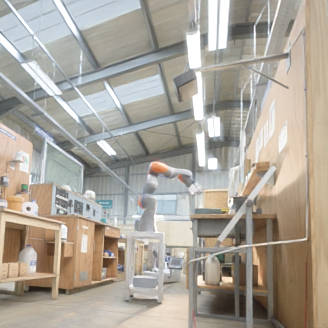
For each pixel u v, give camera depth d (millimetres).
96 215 4639
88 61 7608
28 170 3109
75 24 6411
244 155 4187
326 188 1511
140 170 14424
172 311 2477
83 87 8700
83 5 6028
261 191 2975
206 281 2483
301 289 1660
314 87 1583
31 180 11188
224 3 4196
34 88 8479
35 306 2438
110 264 4677
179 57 7818
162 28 6822
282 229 2104
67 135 5865
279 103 2239
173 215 13479
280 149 2181
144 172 14331
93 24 6513
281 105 2175
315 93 1579
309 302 1526
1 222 2059
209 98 10040
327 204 1502
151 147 13724
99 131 11633
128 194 14446
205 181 13335
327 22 1601
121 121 11012
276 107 2340
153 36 6982
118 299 2992
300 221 1690
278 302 2203
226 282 2833
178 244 10565
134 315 2252
